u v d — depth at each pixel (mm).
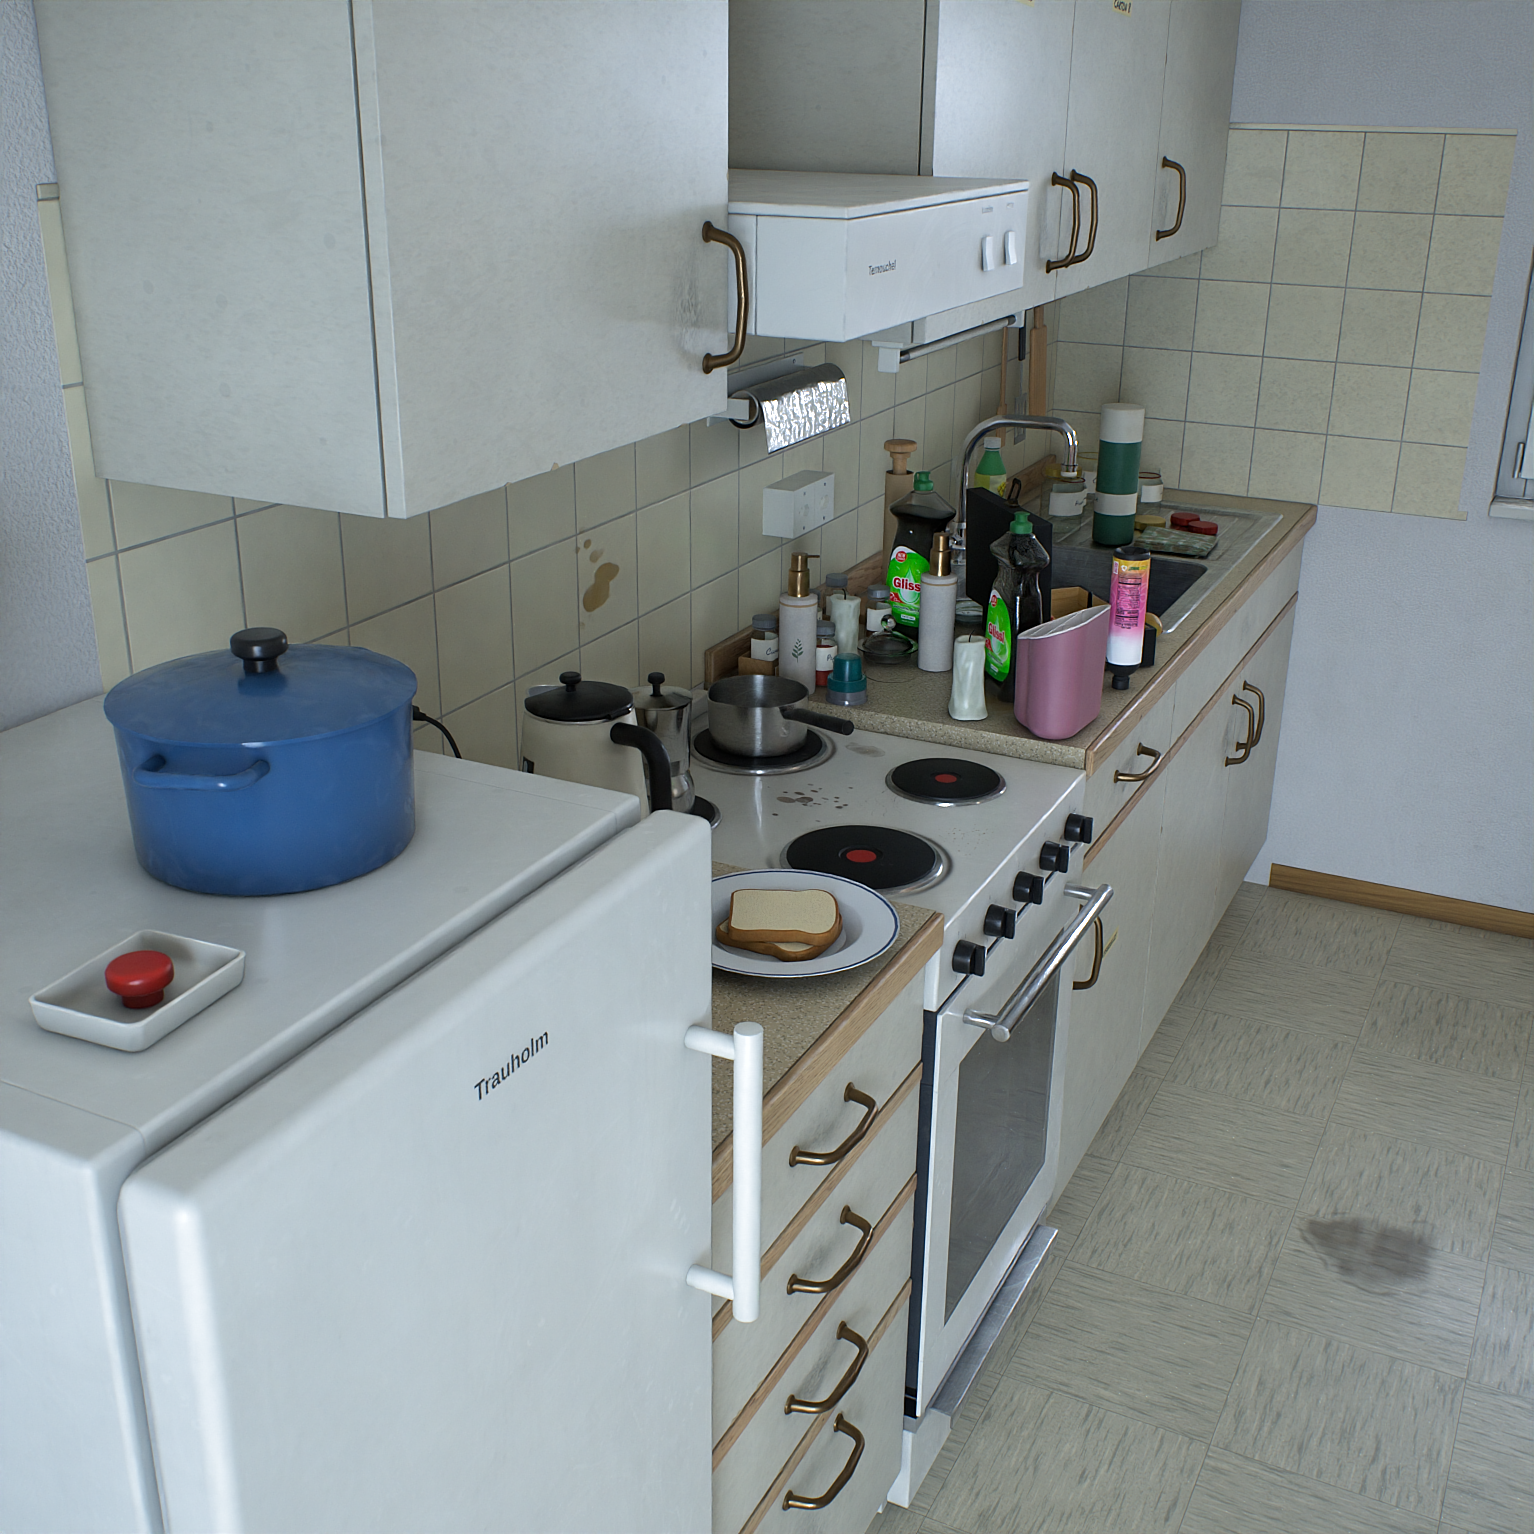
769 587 2774
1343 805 3938
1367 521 3714
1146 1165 3030
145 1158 914
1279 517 3623
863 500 3055
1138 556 2522
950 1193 2123
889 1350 2078
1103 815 2574
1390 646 3777
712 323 1772
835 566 2995
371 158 1286
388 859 1209
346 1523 1027
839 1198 1825
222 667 1205
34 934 1111
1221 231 3656
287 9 1275
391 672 1231
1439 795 3834
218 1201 874
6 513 1442
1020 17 2402
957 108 2256
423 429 1381
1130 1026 3018
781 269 1758
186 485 1471
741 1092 1314
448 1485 1125
